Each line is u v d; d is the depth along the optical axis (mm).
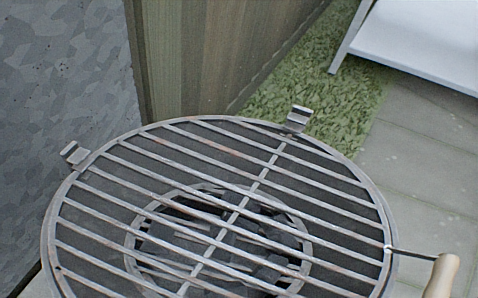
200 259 365
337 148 1487
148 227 481
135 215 494
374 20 1695
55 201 380
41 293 624
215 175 532
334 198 485
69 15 394
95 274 406
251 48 1231
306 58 1792
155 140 440
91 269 406
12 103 394
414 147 1534
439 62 1552
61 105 478
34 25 357
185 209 394
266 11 1122
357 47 1548
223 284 433
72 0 384
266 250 603
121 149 467
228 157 521
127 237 477
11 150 433
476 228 1326
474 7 1935
